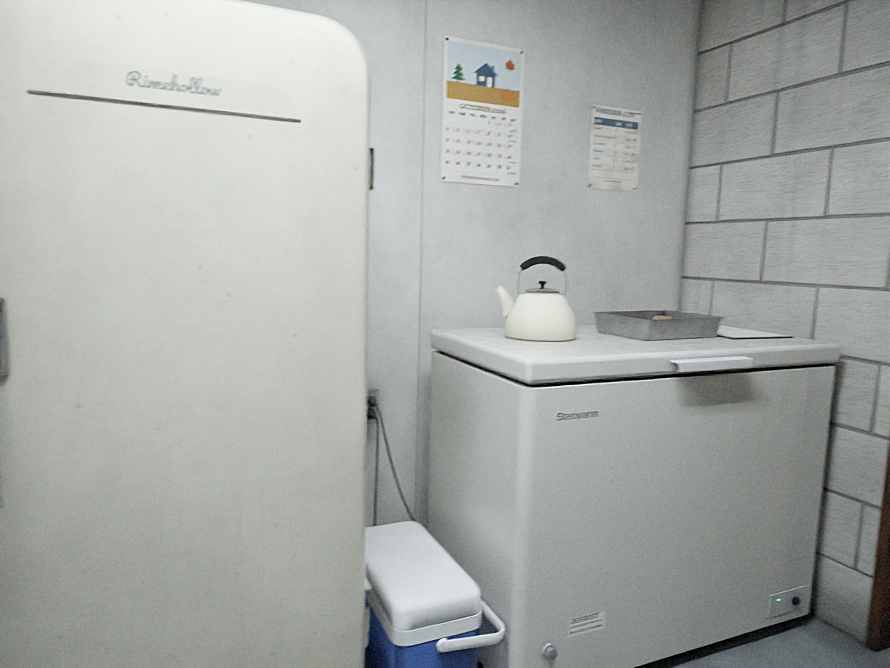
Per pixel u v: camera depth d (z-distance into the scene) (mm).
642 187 2287
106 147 982
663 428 1561
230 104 1046
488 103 1996
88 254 990
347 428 1208
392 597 1397
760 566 1777
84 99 962
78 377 1006
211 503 1116
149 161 1008
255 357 1115
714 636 1735
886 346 1739
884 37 1721
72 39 948
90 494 1035
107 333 1015
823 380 1786
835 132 1853
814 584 1955
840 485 1869
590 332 1896
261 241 1094
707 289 2305
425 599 1390
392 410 1998
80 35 951
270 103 1071
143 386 1047
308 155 1109
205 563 1125
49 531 1017
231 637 1161
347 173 1146
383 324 1949
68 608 1043
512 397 1437
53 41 938
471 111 1976
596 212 2219
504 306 1741
